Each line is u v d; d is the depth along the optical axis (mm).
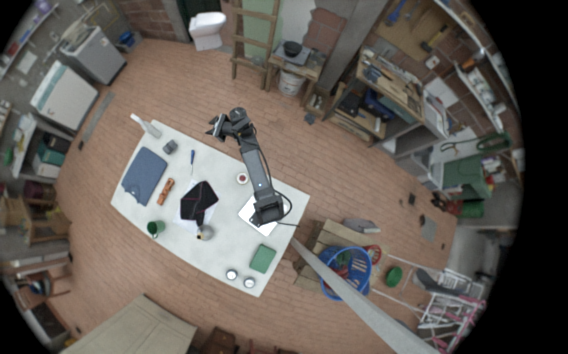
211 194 931
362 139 1778
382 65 1050
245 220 887
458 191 1313
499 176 751
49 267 1075
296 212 911
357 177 1712
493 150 663
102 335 597
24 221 799
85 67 1477
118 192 931
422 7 471
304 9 1060
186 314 1387
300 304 1423
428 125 989
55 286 1283
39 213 1268
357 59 1256
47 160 1434
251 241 878
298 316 1388
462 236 1452
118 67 1964
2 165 767
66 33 997
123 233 1576
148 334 902
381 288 1410
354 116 1512
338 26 1072
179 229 889
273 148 1782
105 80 1863
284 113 1871
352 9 847
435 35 557
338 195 1673
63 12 823
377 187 1685
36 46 744
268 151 1775
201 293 1455
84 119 1880
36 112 1201
